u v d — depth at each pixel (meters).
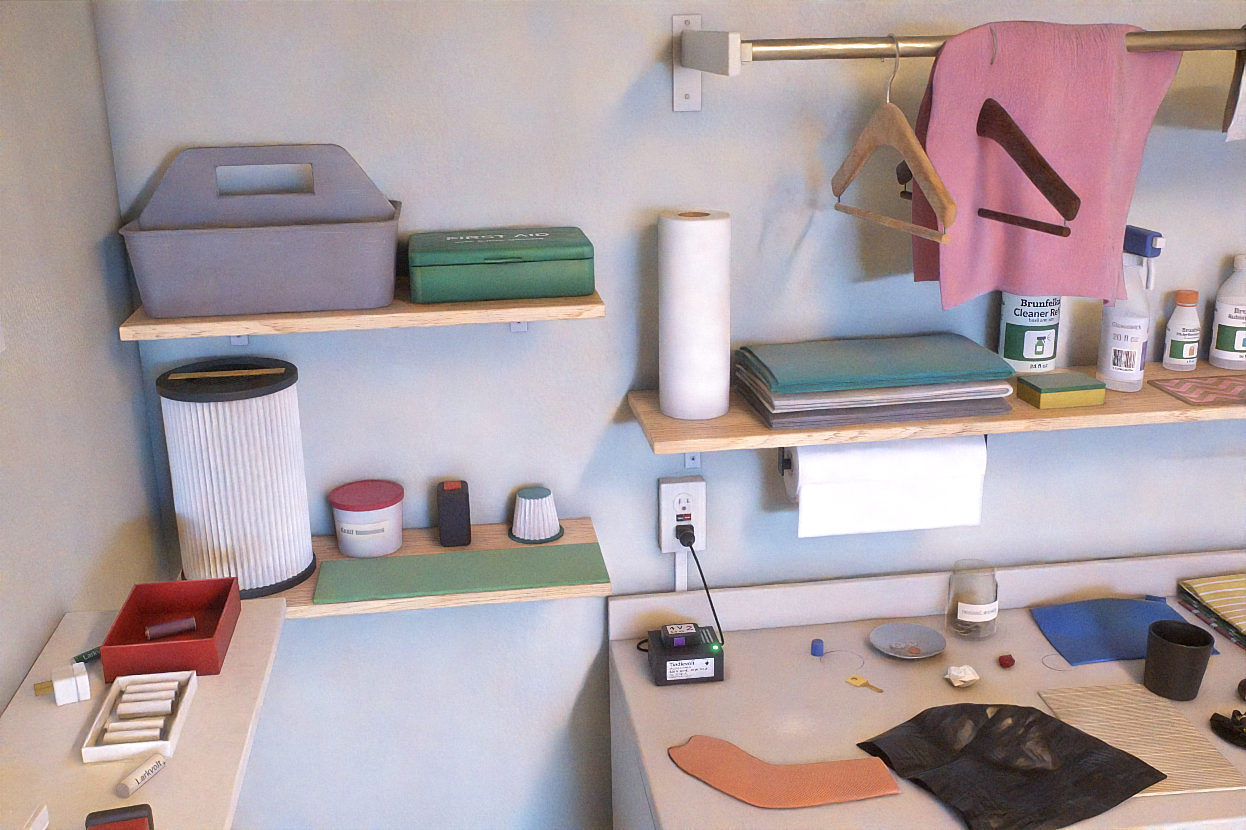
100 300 1.632
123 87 1.711
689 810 1.583
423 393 1.891
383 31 1.734
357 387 1.875
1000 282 1.662
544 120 1.798
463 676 2.038
